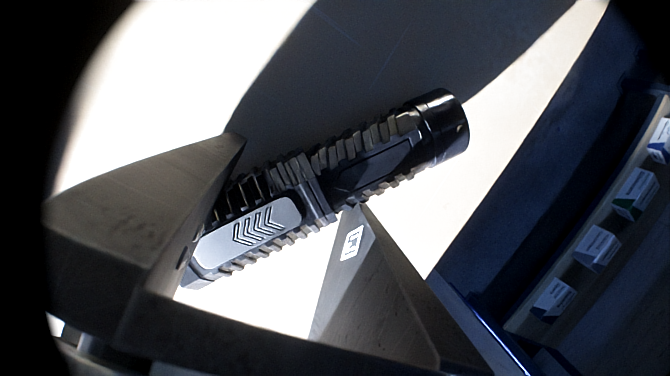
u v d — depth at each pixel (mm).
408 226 173
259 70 118
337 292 111
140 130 114
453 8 127
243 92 120
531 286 1272
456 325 77
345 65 127
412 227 174
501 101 155
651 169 1146
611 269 1368
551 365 1603
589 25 148
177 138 120
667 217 1360
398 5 121
